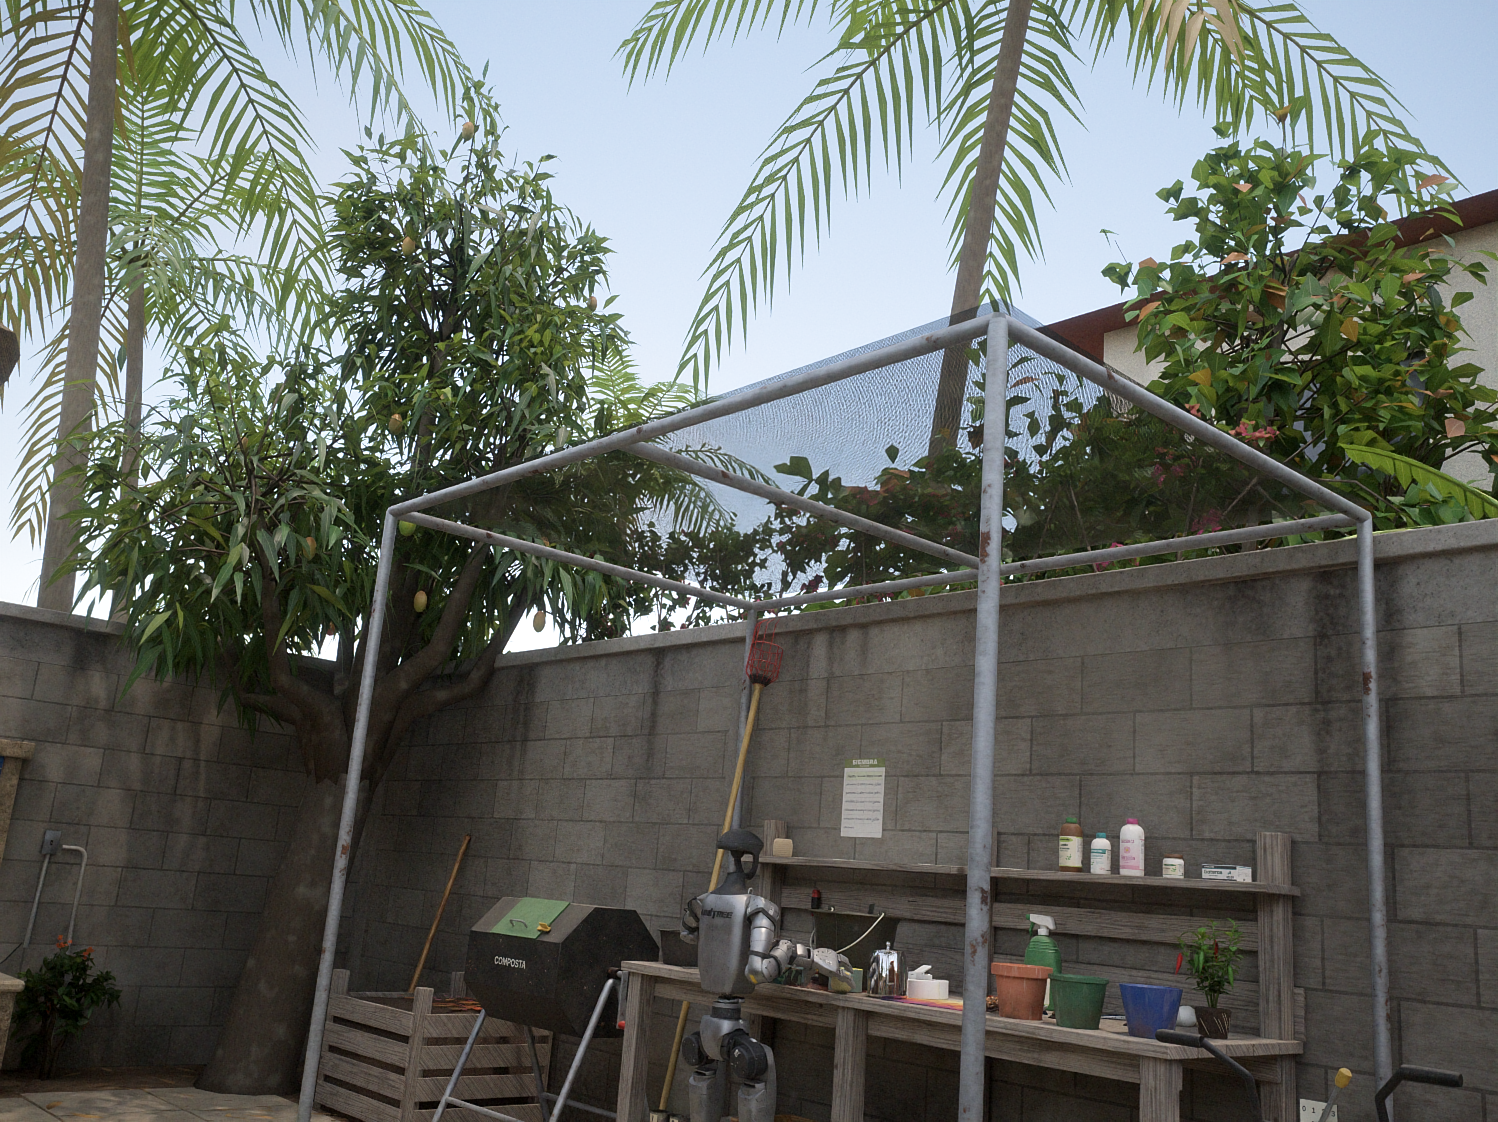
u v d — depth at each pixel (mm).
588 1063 5989
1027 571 4690
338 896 4324
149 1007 7072
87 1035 6855
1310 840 3820
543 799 6701
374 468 6304
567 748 6644
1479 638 3603
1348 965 3669
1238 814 3996
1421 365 6812
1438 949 3510
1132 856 4058
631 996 4800
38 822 6828
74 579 8973
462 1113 5823
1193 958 4002
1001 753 4685
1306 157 6703
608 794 6313
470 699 7439
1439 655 3669
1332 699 3861
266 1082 6499
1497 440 5987
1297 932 3791
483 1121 5885
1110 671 4431
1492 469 5938
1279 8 12417
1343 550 3896
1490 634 3584
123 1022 6977
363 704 4469
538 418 7456
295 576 6071
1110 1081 4113
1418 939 3551
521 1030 6069
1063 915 4321
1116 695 4394
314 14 9313
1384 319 6460
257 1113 5986
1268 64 13889
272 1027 6516
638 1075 4724
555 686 6842
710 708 5901
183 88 11814
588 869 6301
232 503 6258
